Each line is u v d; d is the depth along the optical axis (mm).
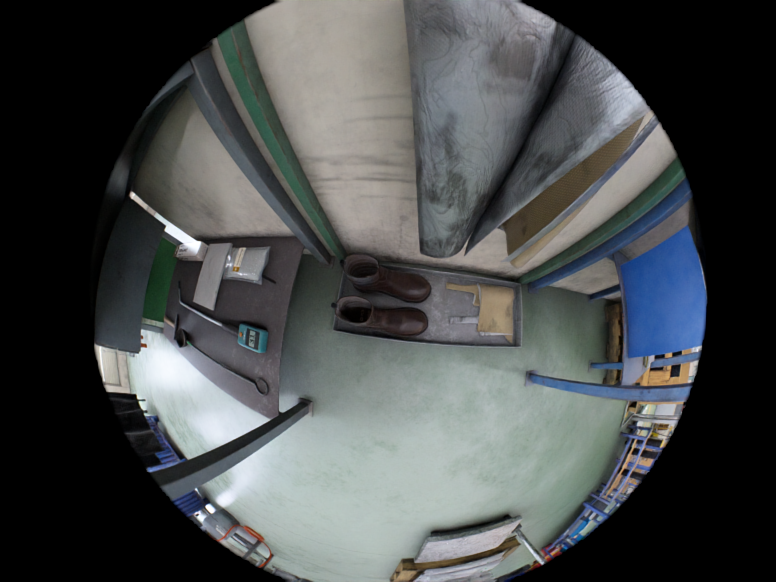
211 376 406
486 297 652
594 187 88
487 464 478
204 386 519
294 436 513
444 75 71
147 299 315
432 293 676
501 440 513
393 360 620
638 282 173
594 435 411
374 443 526
